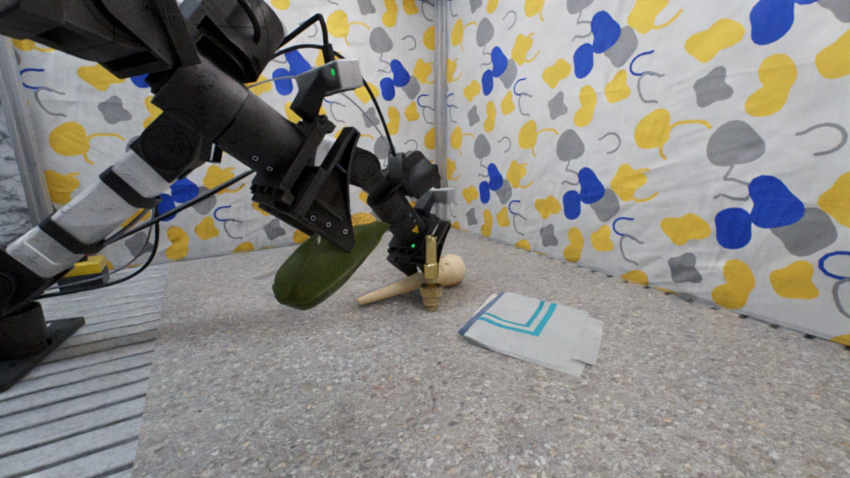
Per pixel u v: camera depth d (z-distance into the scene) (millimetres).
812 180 535
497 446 353
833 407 401
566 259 912
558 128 885
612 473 323
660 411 397
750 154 589
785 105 549
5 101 744
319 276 369
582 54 810
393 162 597
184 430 380
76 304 703
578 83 826
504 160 1050
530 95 944
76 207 490
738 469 326
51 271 492
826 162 521
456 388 438
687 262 685
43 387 459
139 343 565
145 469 334
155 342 553
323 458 343
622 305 655
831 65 506
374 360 497
